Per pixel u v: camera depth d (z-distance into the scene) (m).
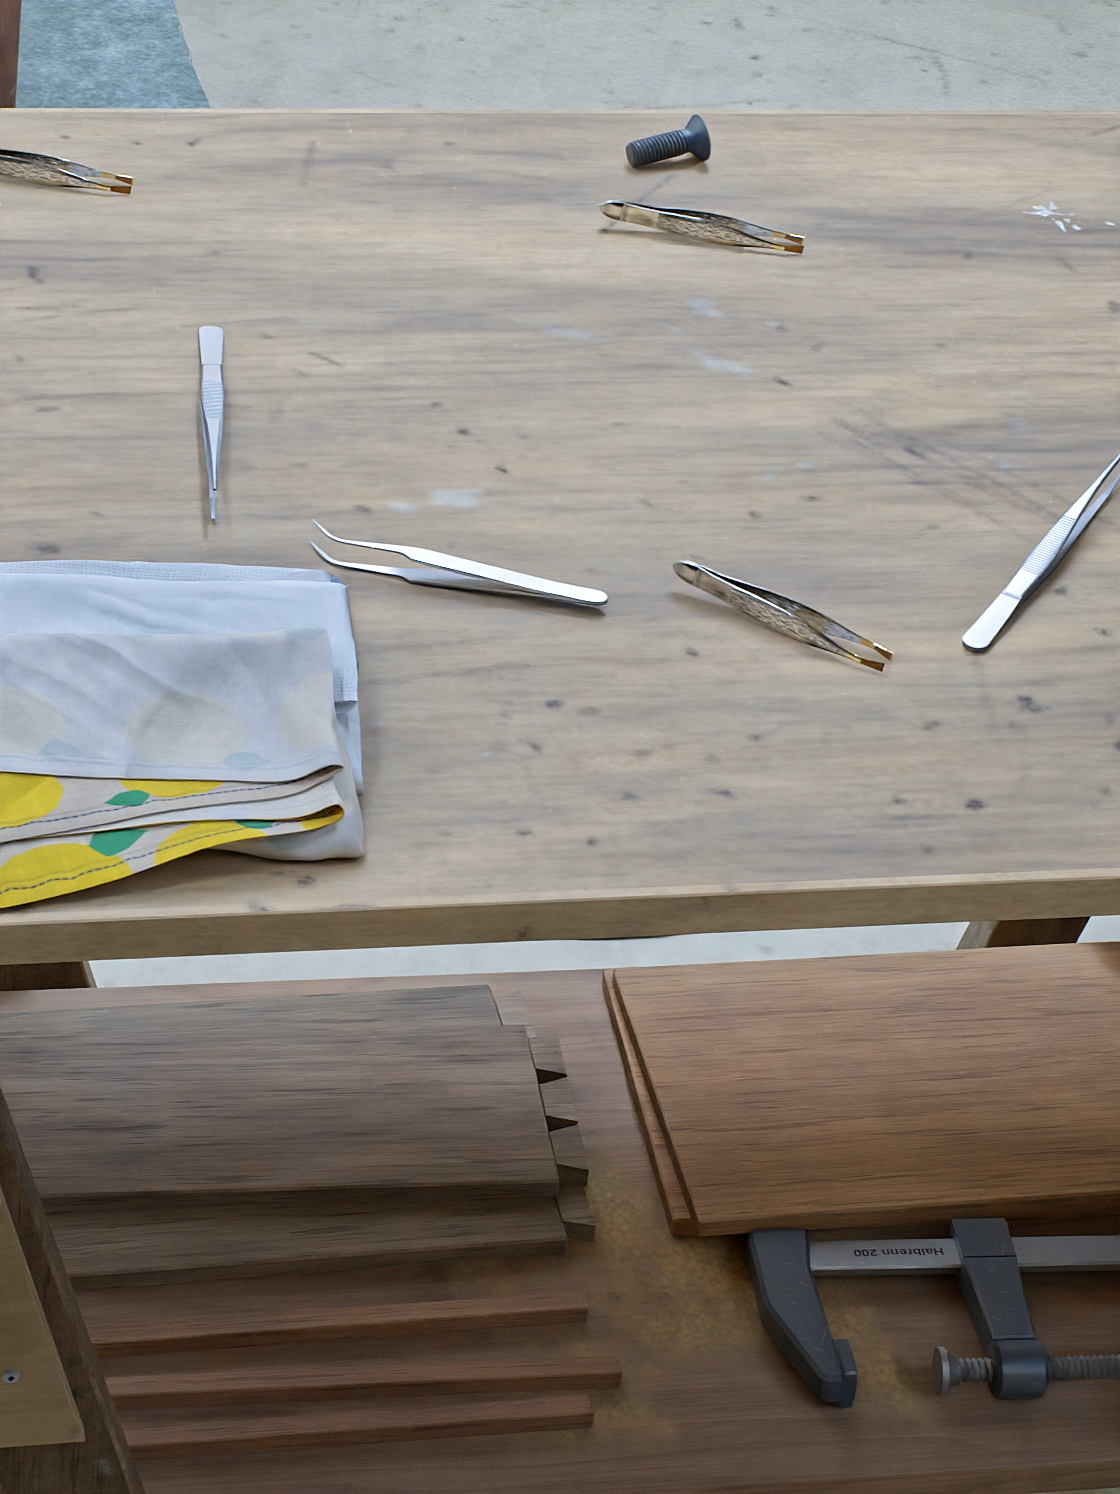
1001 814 1.363
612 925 1.307
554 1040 1.881
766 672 1.426
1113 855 1.349
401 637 1.422
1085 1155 1.846
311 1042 1.862
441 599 1.446
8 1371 1.470
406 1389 1.695
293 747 1.317
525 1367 1.707
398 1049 1.864
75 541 1.456
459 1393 1.701
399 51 3.509
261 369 1.579
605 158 1.774
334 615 1.367
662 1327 1.751
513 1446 1.679
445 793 1.342
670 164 1.776
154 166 1.724
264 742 1.321
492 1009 1.914
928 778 1.378
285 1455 1.662
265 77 3.436
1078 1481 1.710
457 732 1.374
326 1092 1.832
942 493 1.548
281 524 1.480
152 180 1.712
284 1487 1.646
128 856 1.277
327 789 1.299
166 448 1.520
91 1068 1.830
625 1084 1.892
